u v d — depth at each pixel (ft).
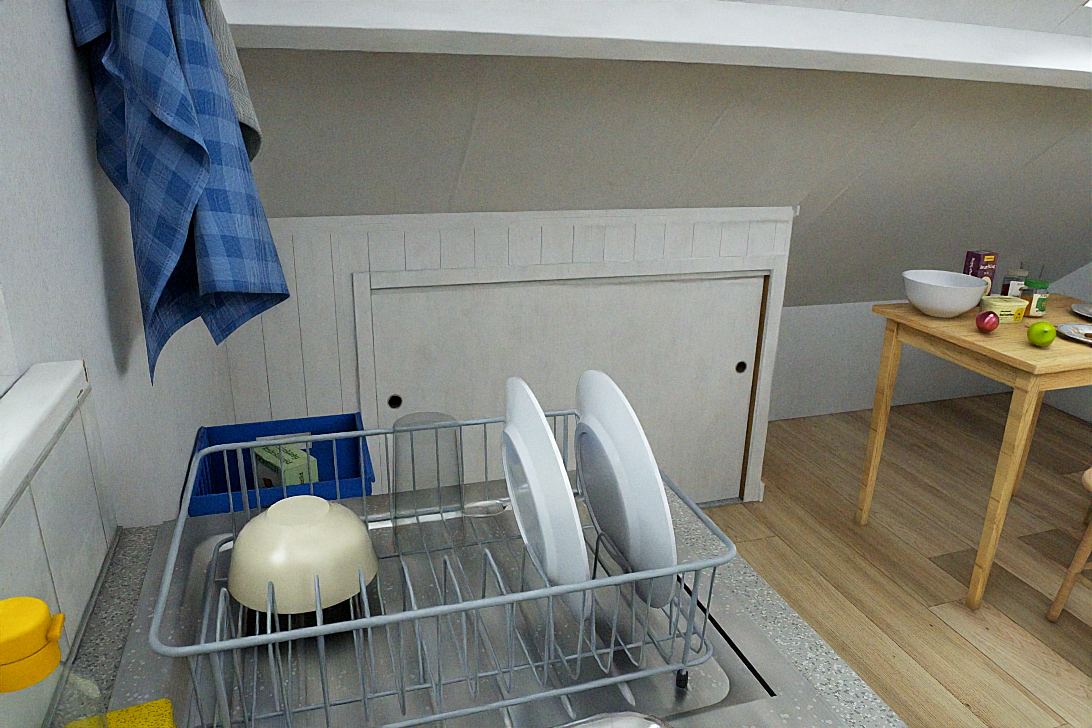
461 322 7.102
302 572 2.004
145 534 2.485
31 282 1.959
